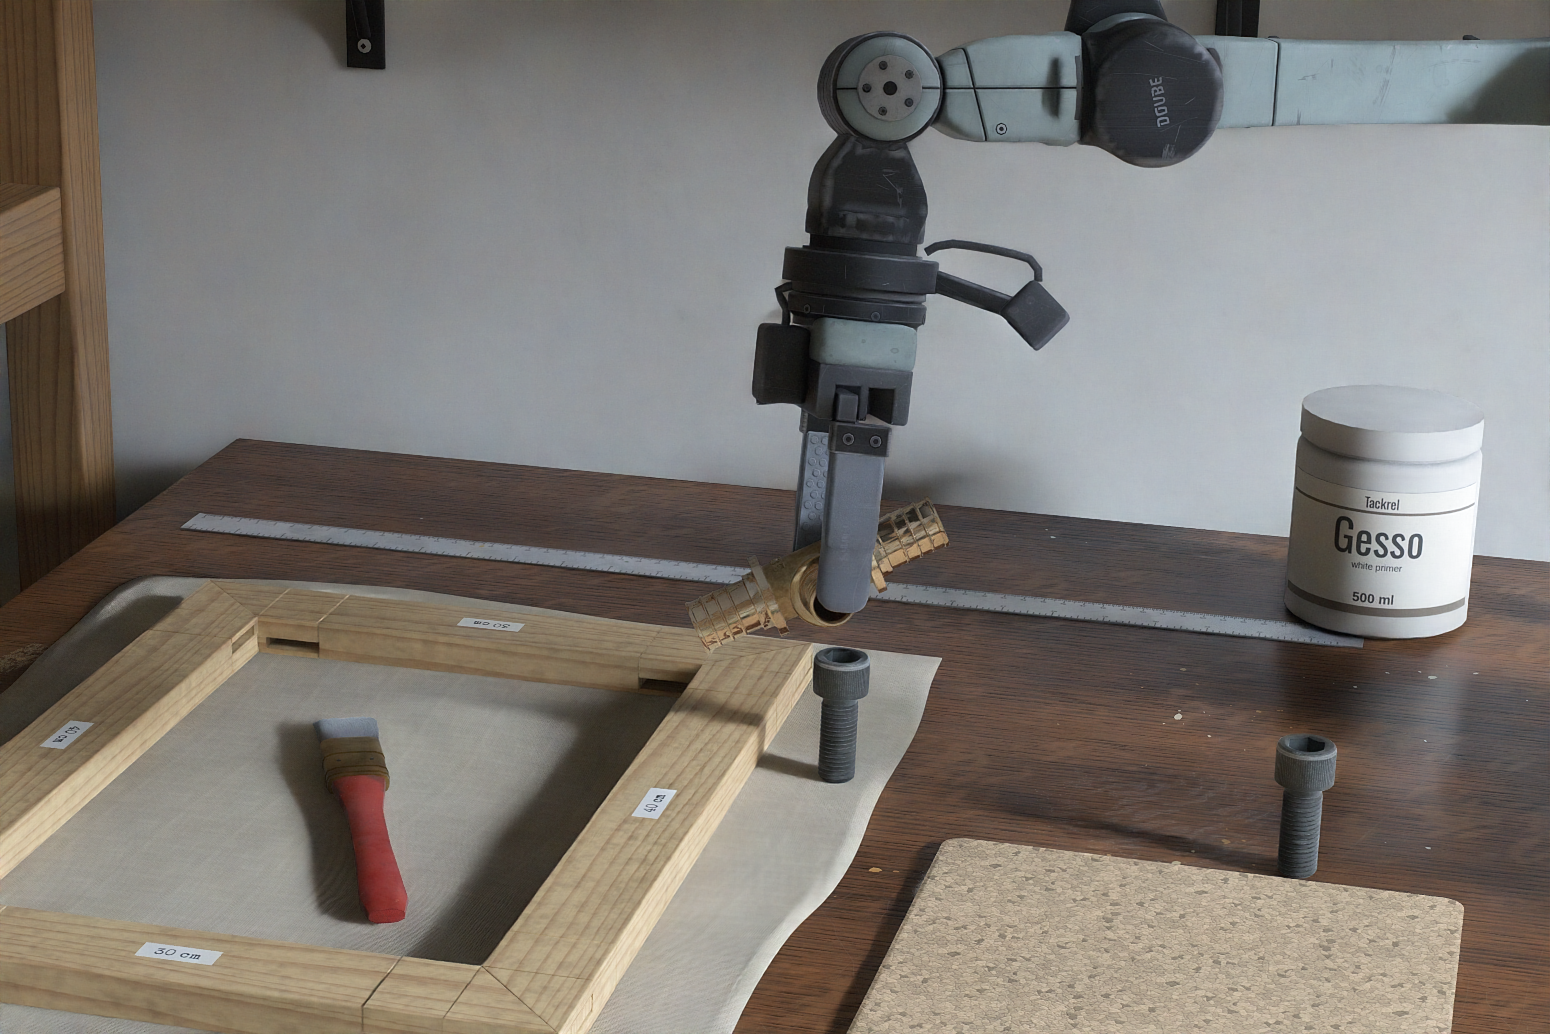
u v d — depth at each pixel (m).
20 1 1.706
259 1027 1.112
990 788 1.345
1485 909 1.242
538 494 1.717
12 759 1.301
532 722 1.400
